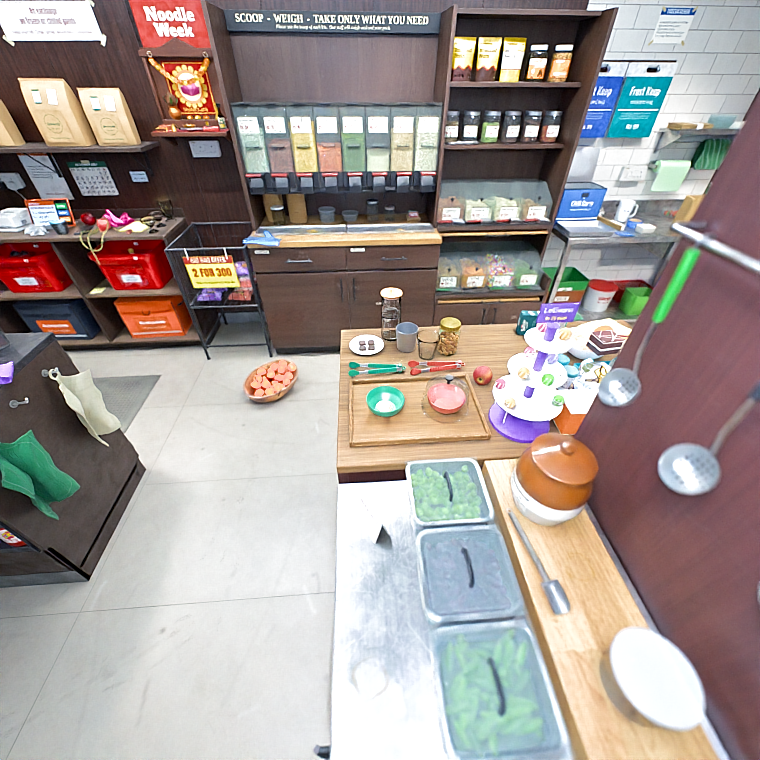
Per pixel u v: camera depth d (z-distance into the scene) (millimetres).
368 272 2374
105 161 2324
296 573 1579
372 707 611
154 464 2016
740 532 499
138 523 1751
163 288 2604
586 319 2806
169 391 2480
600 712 556
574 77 2114
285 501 1845
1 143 2063
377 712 606
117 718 1222
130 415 2299
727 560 519
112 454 1730
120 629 1417
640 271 3129
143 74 2067
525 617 713
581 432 856
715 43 2164
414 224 2438
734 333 495
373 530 820
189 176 2414
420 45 2061
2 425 1211
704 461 514
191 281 2524
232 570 1587
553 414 941
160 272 2556
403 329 1342
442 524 757
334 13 1931
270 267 2303
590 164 2486
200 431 2204
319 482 1932
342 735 585
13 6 1859
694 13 2067
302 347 2799
